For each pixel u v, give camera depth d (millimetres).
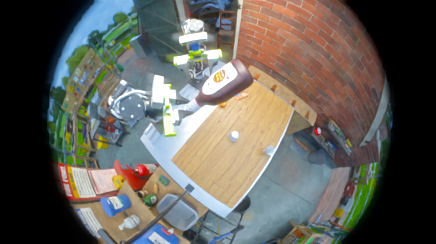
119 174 514
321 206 942
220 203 602
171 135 255
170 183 723
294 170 1358
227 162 706
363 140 361
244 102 873
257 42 874
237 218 1117
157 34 1357
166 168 682
